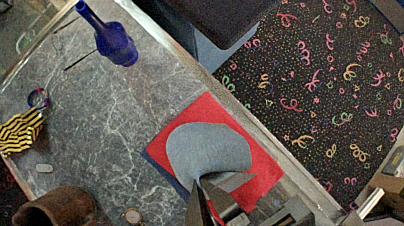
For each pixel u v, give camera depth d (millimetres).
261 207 626
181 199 514
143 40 558
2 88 551
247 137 505
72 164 521
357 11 1613
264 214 626
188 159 285
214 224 211
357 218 481
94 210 484
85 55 554
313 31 1583
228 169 267
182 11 496
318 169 1465
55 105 538
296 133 1494
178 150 344
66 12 572
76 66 550
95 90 543
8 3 555
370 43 1579
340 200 1438
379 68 1555
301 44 1569
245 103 1516
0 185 1433
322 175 1460
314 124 1501
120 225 504
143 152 509
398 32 1580
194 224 184
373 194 505
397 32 1598
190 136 362
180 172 306
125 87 544
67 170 519
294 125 1500
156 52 554
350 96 1526
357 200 1436
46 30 565
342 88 1532
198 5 479
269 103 1517
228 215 177
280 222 168
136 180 518
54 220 342
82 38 560
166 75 547
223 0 481
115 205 510
